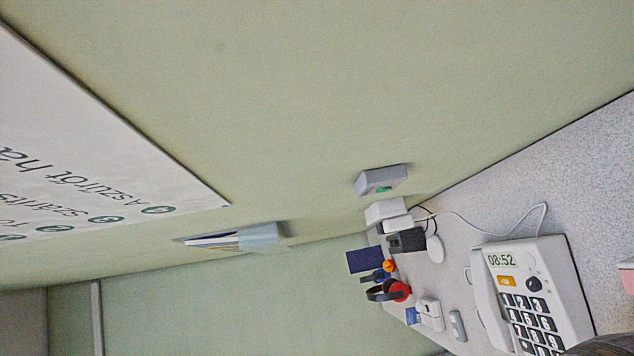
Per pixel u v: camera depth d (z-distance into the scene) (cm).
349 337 154.6
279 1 10.7
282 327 154.1
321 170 34.2
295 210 56.8
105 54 11.1
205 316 153.1
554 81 22.0
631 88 26.7
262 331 153.0
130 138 17.5
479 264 51.1
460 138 32.5
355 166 35.4
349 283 161.8
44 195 23.0
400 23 13.1
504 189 49.2
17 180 19.2
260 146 24.0
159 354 146.7
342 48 14.2
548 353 39.2
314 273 162.2
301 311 156.8
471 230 61.8
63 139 15.7
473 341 67.0
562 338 36.2
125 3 9.2
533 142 41.4
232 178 30.5
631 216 28.7
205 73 13.9
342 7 11.6
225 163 26.0
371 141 28.1
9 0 8.0
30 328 135.8
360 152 30.7
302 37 12.9
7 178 18.6
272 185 36.3
